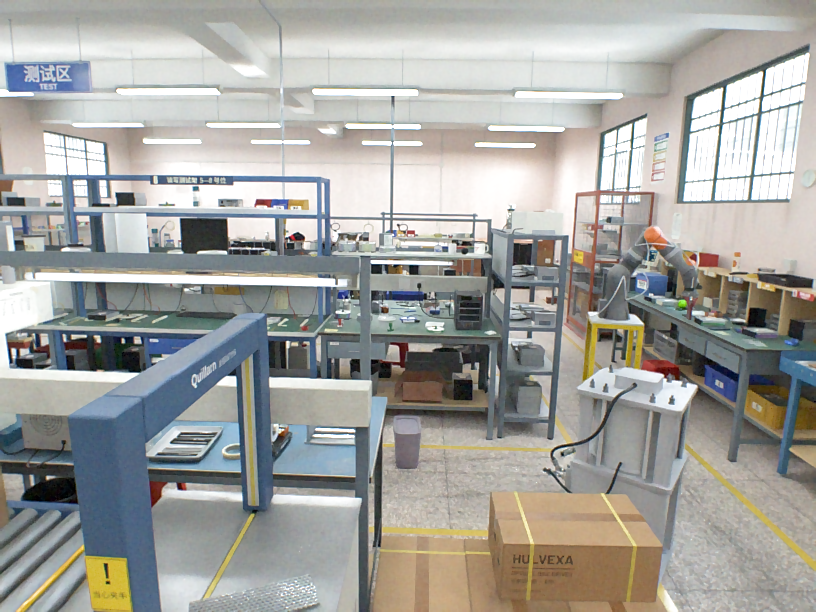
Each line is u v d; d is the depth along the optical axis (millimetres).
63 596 1197
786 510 2889
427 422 4052
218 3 3739
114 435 762
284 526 1464
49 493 2516
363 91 5854
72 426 758
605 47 5563
